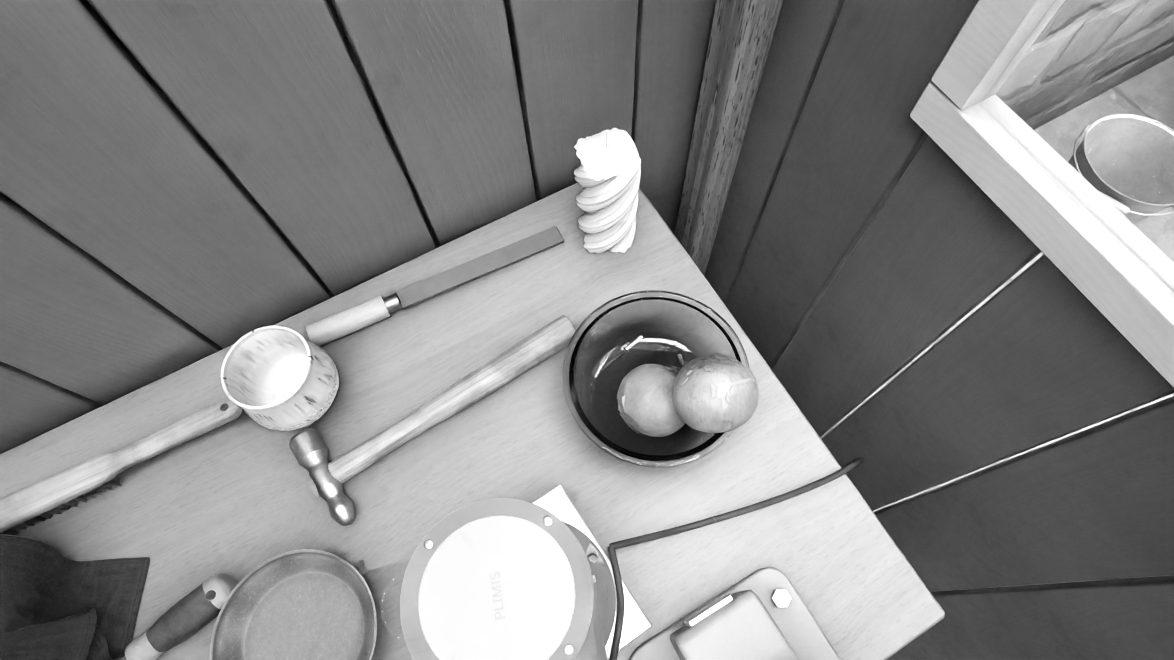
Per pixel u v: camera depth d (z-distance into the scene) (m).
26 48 0.377
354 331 0.680
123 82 0.421
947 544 0.825
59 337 0.569
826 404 0.949
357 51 0.493
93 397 0.656
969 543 0.778
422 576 0.374
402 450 0.638
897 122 0.568
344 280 0.715
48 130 0.421
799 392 1.013
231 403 0.615
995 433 0.644
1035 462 0.611
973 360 0.623
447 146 0.627
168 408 0.654
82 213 0.483
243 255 0.604
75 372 0.614
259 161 0.528
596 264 0.725
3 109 0.397
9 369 0.572
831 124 0.648
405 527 0.608
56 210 0.470
